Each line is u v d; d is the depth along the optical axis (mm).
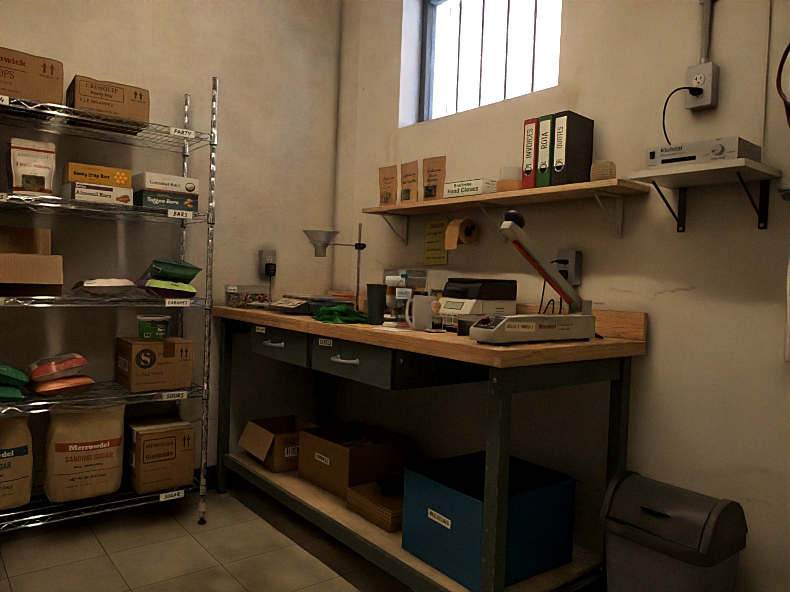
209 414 2885
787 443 1568
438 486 1780
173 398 2399
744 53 1663
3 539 2290
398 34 2859
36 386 2185
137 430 2399
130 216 2625
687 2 1788
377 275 2962
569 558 1861
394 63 2880
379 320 2068
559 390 2120
